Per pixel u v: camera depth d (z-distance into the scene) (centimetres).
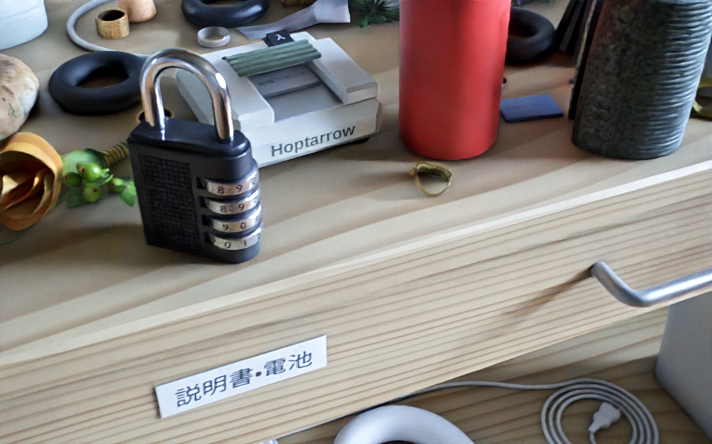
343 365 45.1
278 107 42.7
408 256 38.9
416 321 45.3
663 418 108.5
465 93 41.5
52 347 34.0
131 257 38.2
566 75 51.5
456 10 38.6
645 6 39.1
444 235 39.4
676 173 43.5
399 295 43.5
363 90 42.7
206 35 55.8
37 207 38.7
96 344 34.6
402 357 46.8
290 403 45.3
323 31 56.4
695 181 44.3
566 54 53.7
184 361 40.1
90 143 45.7
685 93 42.1
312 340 42.7
